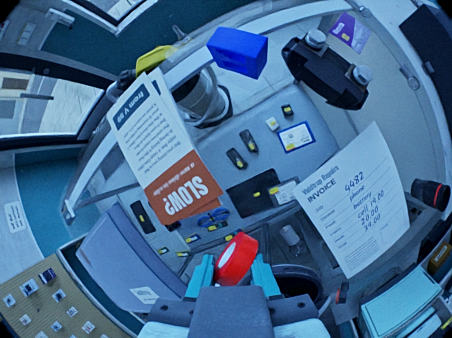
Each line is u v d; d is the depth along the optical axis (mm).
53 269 601
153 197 198
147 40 805
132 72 442
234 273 125
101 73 806
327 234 167
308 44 106
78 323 442
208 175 177
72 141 1196
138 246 207
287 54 134
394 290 180
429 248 415
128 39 687
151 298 218
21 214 518
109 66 803
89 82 801
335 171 154
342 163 150
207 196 181
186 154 178
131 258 201
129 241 199
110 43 615
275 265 185
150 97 175
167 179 188
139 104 180
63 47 349
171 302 68
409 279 162
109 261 224
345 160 149
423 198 97
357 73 94
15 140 444
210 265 128
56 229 861
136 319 995
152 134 183
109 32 523
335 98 125
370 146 138
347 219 158
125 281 226
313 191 163
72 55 460
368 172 144
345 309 320
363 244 157
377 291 231
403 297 133
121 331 732
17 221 446
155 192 196
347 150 147
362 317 201
